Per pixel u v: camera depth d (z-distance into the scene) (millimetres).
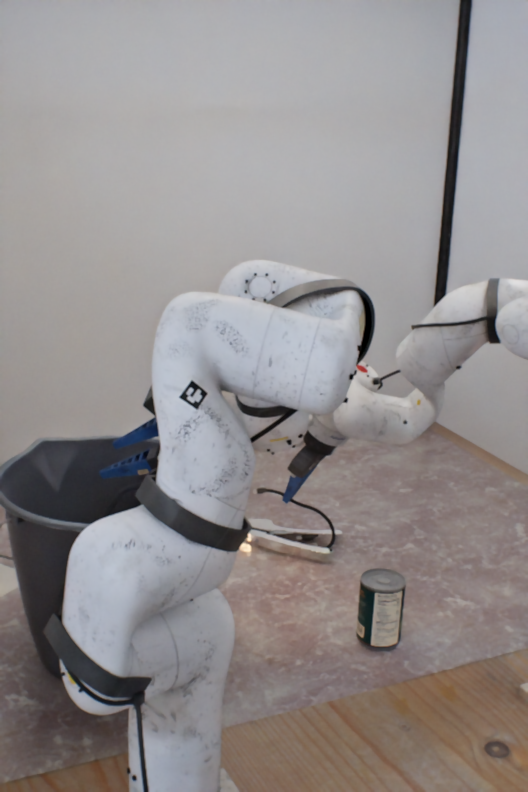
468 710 1374
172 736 993
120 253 2018
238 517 917
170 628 953
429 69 2189
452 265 2331
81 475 1518
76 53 1864
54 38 1839
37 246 1942
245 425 1239
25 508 1451
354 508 1972
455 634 1554
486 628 1573
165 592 886
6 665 1429
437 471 2162
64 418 2072
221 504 892
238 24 1978
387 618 1485
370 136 2177
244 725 1326
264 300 978
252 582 1683
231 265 2129
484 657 1496
